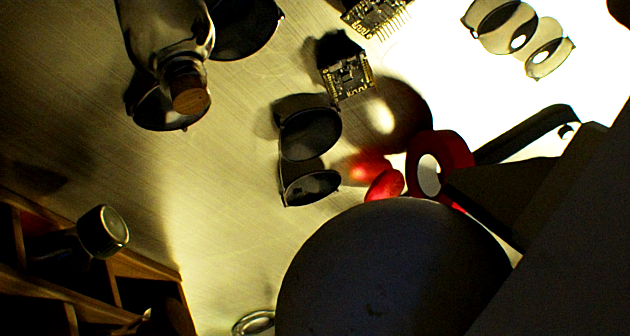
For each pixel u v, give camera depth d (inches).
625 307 2.37
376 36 17.56
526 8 18.01
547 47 19.62
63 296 16.82
